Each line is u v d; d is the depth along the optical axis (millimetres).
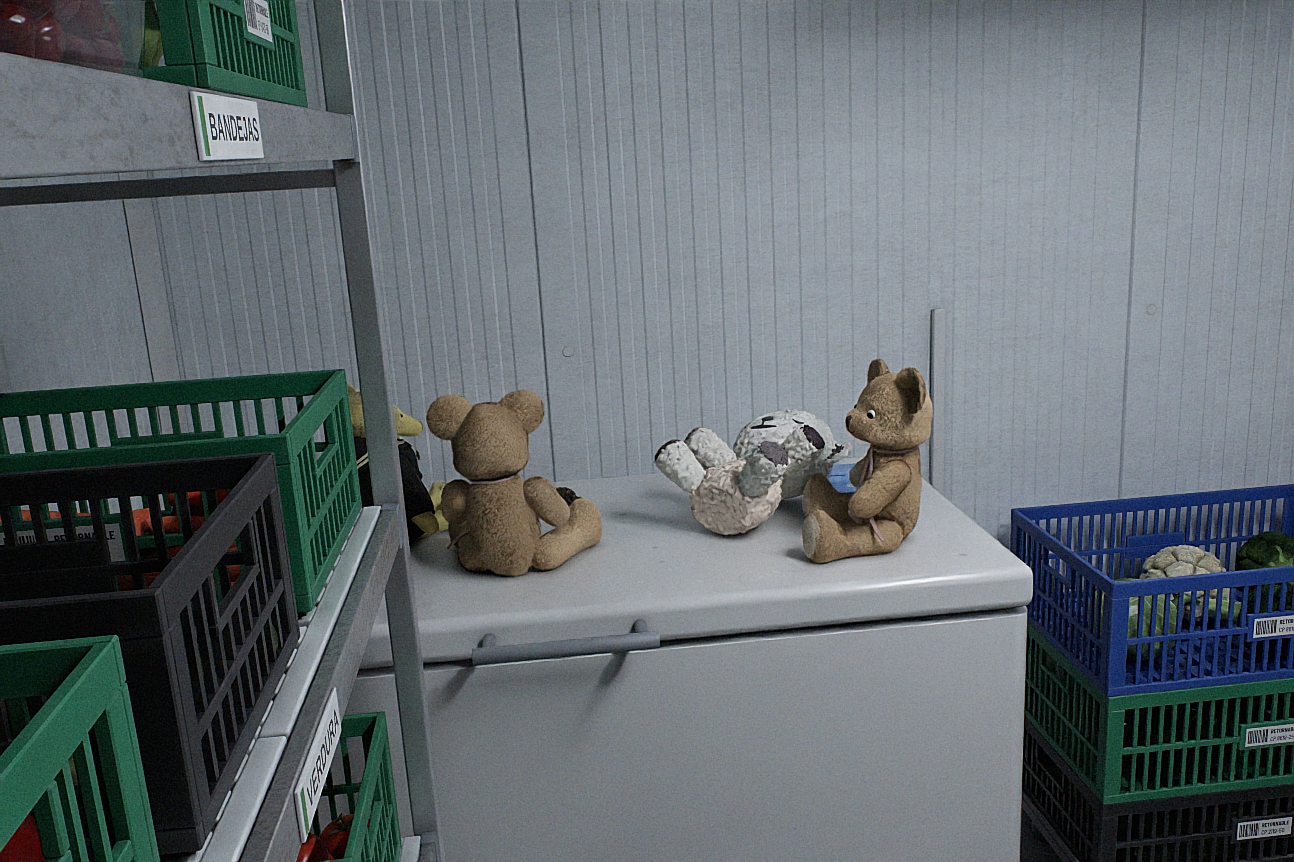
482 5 1965
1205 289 2223
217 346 2058
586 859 1590
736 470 1711
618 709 1539
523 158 2032
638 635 1452
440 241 2054
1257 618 1877
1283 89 2144
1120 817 2083
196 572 689
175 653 640
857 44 2042
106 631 621
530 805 1561
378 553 1165
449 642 1486
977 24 2057
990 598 1550
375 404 1297
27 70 426
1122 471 2301
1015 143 2115
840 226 2122
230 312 2048
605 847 1588
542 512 1607
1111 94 2112
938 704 1587
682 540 1729
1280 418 2309
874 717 1581
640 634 1454
